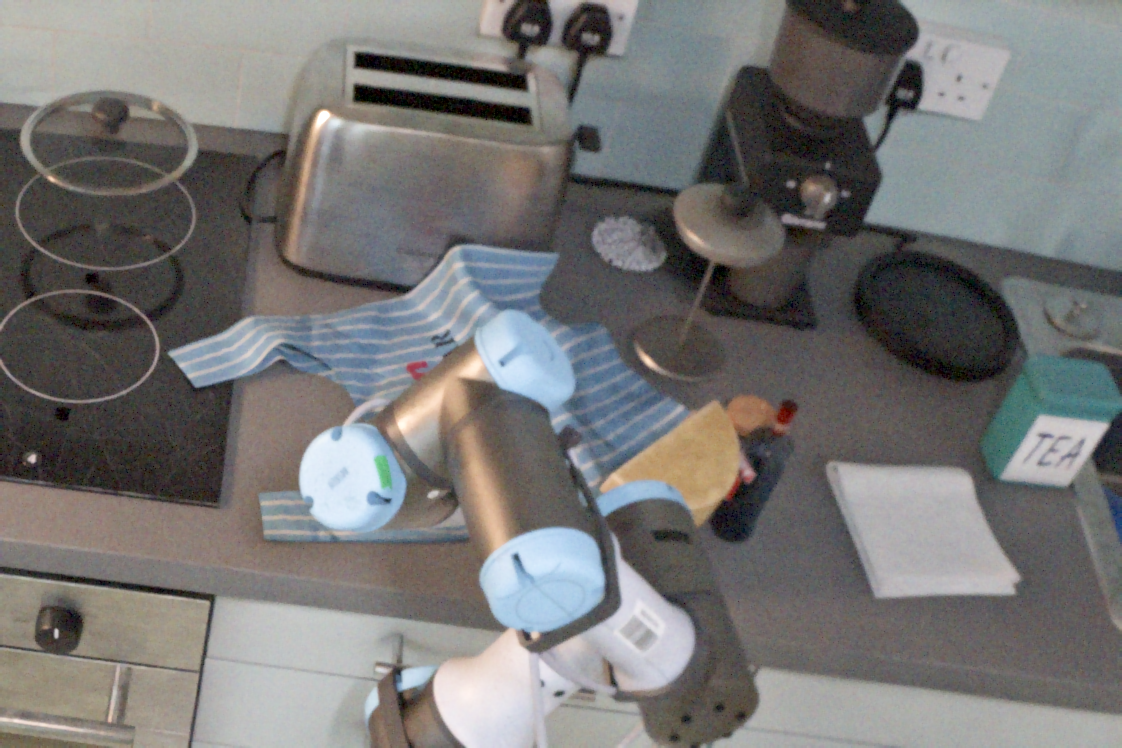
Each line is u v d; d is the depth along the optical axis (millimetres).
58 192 1606
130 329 1480
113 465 1373
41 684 1484
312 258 1512
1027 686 1263
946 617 1292
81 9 1602
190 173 1630
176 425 1404
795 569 1322
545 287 1541
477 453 845
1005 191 1559
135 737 1529
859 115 1409
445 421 879
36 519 1342
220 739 1585
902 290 1537
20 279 1521
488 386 864
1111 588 1310
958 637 1278
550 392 858
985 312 1522
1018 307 1549
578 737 1490
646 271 1562
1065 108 1464
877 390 1465
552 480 820
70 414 1410
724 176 1486
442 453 895
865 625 1285
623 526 1005
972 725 1380
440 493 923
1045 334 1526
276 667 1479
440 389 887
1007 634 1281
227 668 1490
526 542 798
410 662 1439
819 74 1386
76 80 1673
